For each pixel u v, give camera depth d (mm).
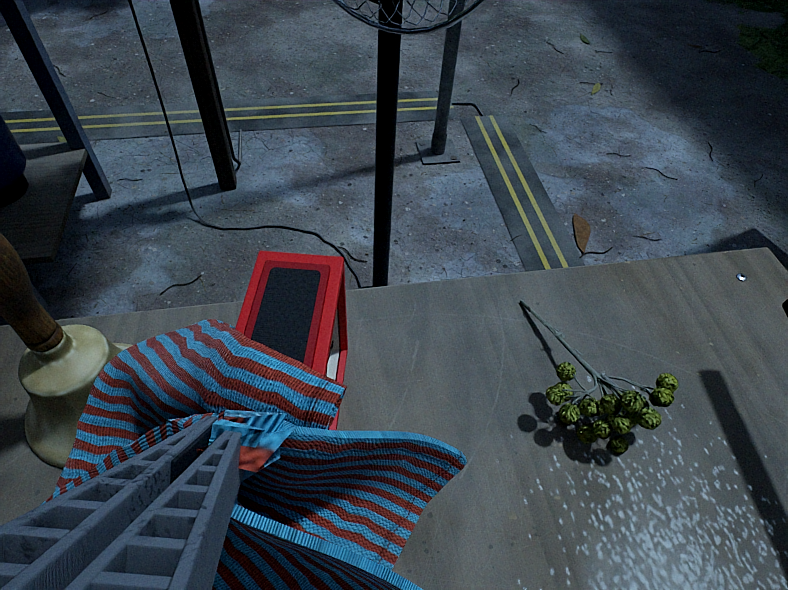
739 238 1619
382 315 369
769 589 271
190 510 113
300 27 2348
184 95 1959
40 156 1416
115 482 123
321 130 1863
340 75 2105
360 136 1852
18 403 314
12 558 99
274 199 1623
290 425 184
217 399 221
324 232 1544
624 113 2036
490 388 337
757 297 398
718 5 2749
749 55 2404
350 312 370
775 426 330
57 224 1260
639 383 345
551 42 2379
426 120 1931
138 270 1417
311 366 234
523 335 365
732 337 373
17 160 1254
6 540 98
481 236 1566
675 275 408
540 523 286
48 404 269
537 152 1846
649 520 290
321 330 250
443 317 371
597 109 2044
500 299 384
